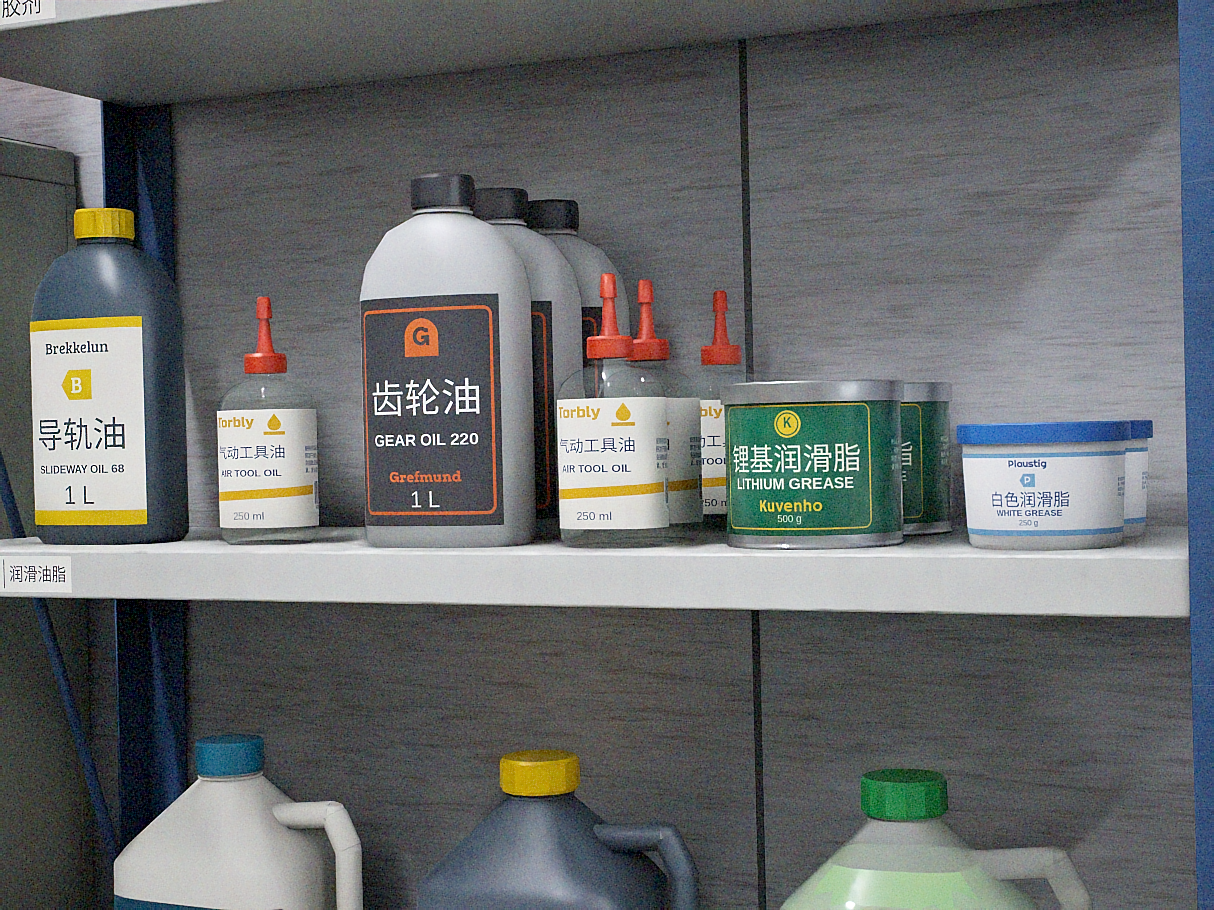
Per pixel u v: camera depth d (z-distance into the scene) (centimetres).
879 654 134.0
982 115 130.3
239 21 126.9
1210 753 96.6
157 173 158.0
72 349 132.9
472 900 123.6
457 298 118.0
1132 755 127.0
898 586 103.5
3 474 143.4
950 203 131.3
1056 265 128.4
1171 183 125.3
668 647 140.6
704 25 131.4
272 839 133.4
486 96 146.0
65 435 133.3
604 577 110.7
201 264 157.1
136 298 131.9
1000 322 130.0
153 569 124.0
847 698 135.0
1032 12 128.8
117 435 131.7
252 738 138.3
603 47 138.1
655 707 141.1
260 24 127.9
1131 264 126.4
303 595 119.3
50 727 157.8
